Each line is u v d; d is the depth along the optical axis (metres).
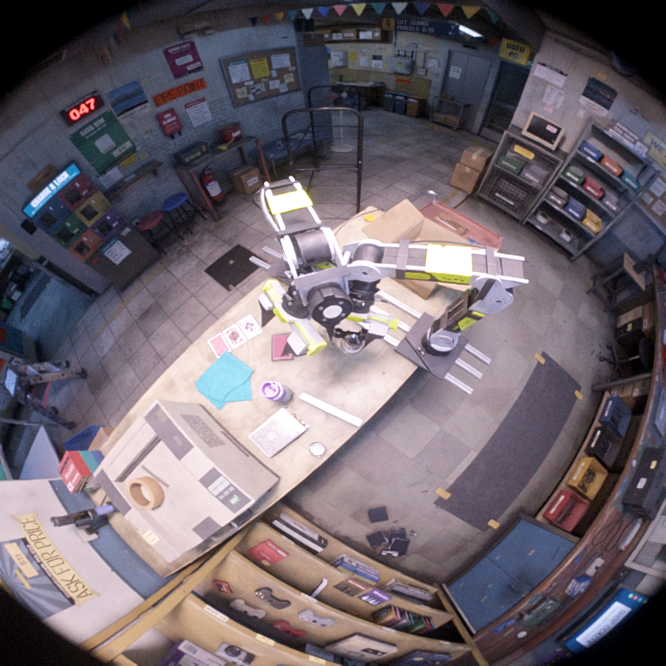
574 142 1.089
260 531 0.934
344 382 0.779
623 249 1.534
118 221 1.535
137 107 0.910
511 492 1.313
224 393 0.770
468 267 0.361
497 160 1.893
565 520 1.012
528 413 1.522
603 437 1.183
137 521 0.409
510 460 1.409
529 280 1.928
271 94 1.616
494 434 1.495
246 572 0.579
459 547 1.190
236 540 0.708
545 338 1.724
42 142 0.509
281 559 0.849
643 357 1.091
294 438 0.693
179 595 0.287
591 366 1.599
